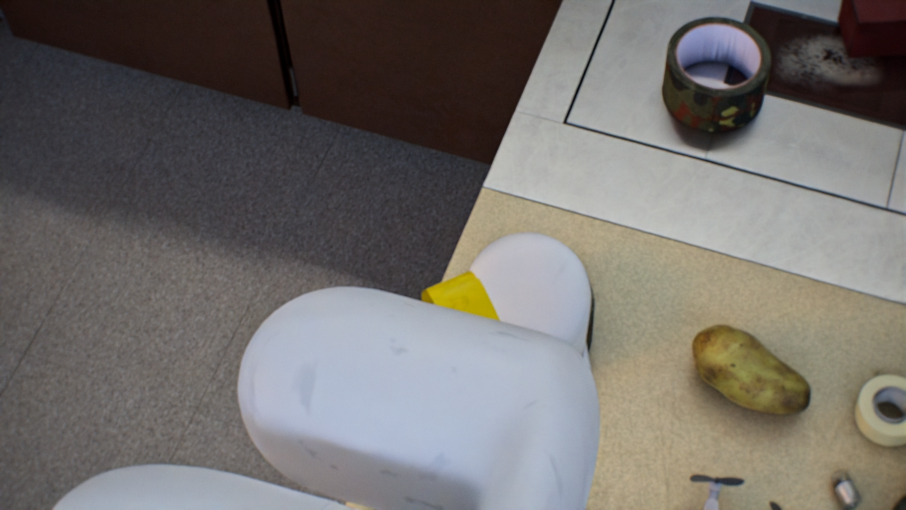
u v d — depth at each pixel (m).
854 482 1.119
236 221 2.350
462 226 2.324
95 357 2.218
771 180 1.286
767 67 1.293
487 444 0.521
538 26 1.965
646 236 1.258
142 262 2.313
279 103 2.343
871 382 1.146
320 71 2.231
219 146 2.438
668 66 1.300
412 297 2.253
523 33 1.988
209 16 2.220
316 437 0.539
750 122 1.323
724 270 1.235
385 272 2.281
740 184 1.285
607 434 1.154
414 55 2.115
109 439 2.137
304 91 2.290
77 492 0.479
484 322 0.555
